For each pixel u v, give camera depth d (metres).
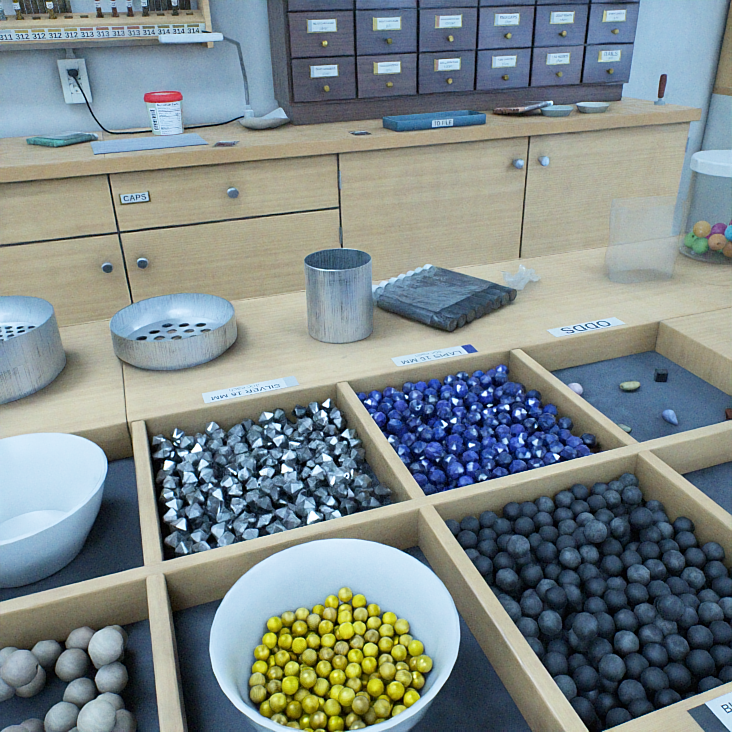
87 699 0.396
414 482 0.537
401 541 0.518
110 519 0.562
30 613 0.435
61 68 2.036
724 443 0.598
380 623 0.425
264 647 0.407
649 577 0.465
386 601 0.438
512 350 0.737
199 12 2.049
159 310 0.806
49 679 0.428
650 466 0.553
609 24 2.357
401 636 0.416
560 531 0.508
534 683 0.377
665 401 0.707
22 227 1.779
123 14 1.987
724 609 0.438
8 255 1.795
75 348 0.764
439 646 0.392
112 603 0.453
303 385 0.677
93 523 0.518
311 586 0.443
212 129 2.146
